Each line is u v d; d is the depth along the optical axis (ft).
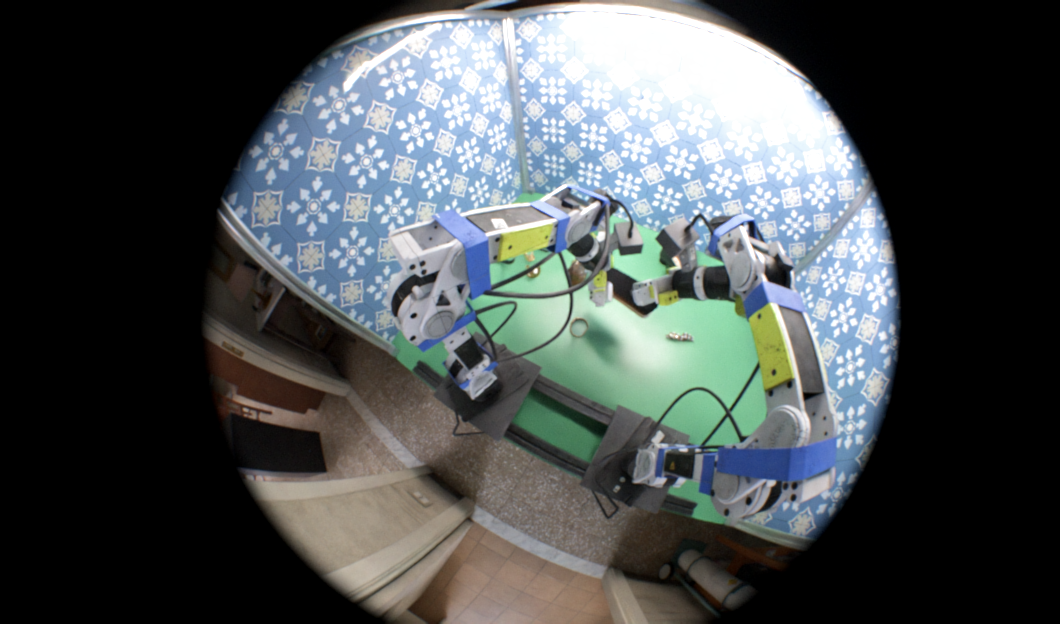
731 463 0.492
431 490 2.867
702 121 1.415
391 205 1.580
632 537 2.817
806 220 1.391
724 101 1.109
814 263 1.550
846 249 0.984
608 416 1.756
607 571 2.463
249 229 0.519
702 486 0.612
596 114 1.913
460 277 0.708
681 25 0.650
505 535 2.939
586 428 1.815
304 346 3.308
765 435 0.400
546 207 1.010
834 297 1.157
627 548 2.706
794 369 0.386
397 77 0.878
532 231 0.849
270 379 2.407
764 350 0.512
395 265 1.922
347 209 1.216
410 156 1.479
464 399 1.779
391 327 2.169
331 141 0.802
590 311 2.342
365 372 4.441
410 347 2.202
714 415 1.766
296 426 3.551
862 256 0.742
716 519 1.258
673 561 2.322
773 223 1.741
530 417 1.875
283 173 0.599
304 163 0.710
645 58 1.133
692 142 1.663
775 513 0.840
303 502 0.830
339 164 0.964
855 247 0.839
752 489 0.369
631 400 1.908
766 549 1.486
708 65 0.890
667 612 1.119
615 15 0.806
